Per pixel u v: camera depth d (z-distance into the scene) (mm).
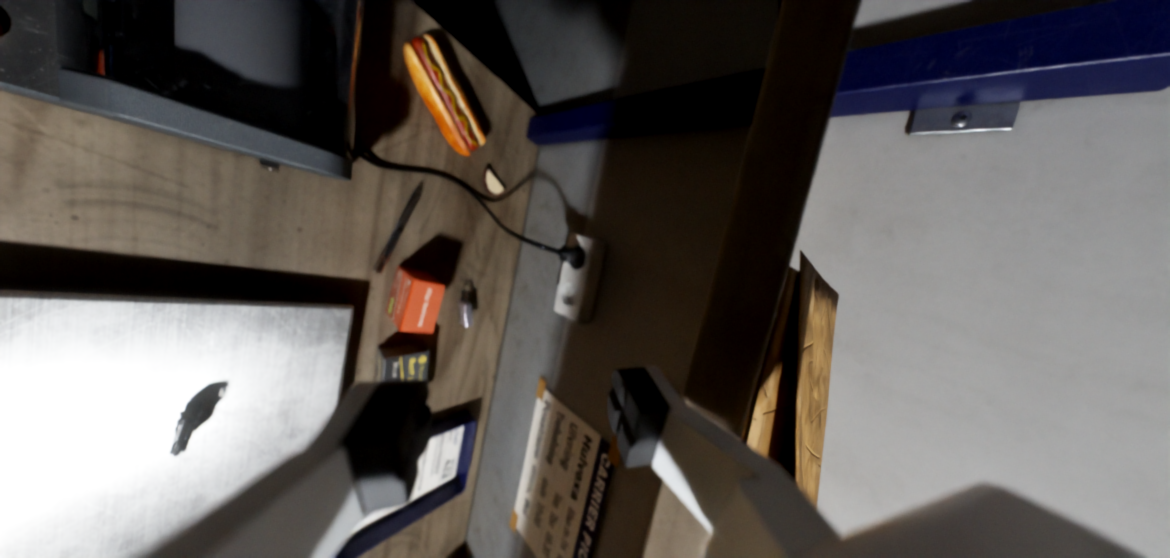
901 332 239
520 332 605
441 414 554
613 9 491
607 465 427
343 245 368
